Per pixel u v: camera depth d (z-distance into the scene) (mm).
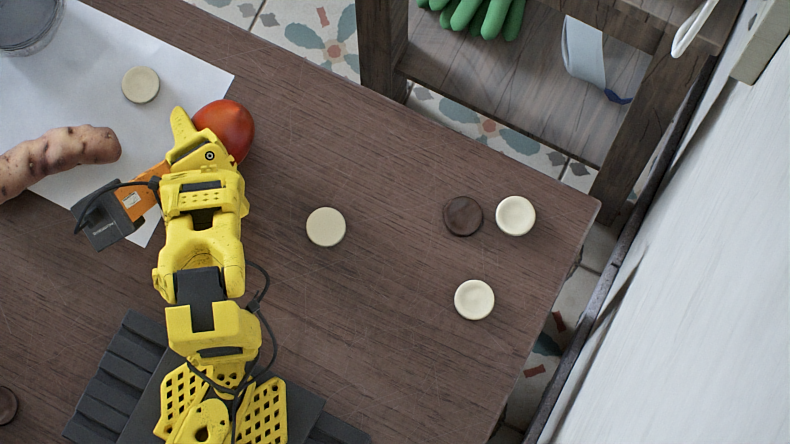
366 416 1587
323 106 1636
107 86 1641
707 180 1227
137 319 1562
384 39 1887
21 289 1609
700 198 1210
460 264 1610
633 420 897
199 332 1309
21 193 1624
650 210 1985
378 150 1629
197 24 1651
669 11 1421
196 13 1652
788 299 547
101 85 1641
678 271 1088
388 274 1609
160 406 1543
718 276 813
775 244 650
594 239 2182
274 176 1625
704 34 1418
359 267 1610
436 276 1608
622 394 1060
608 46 1996
